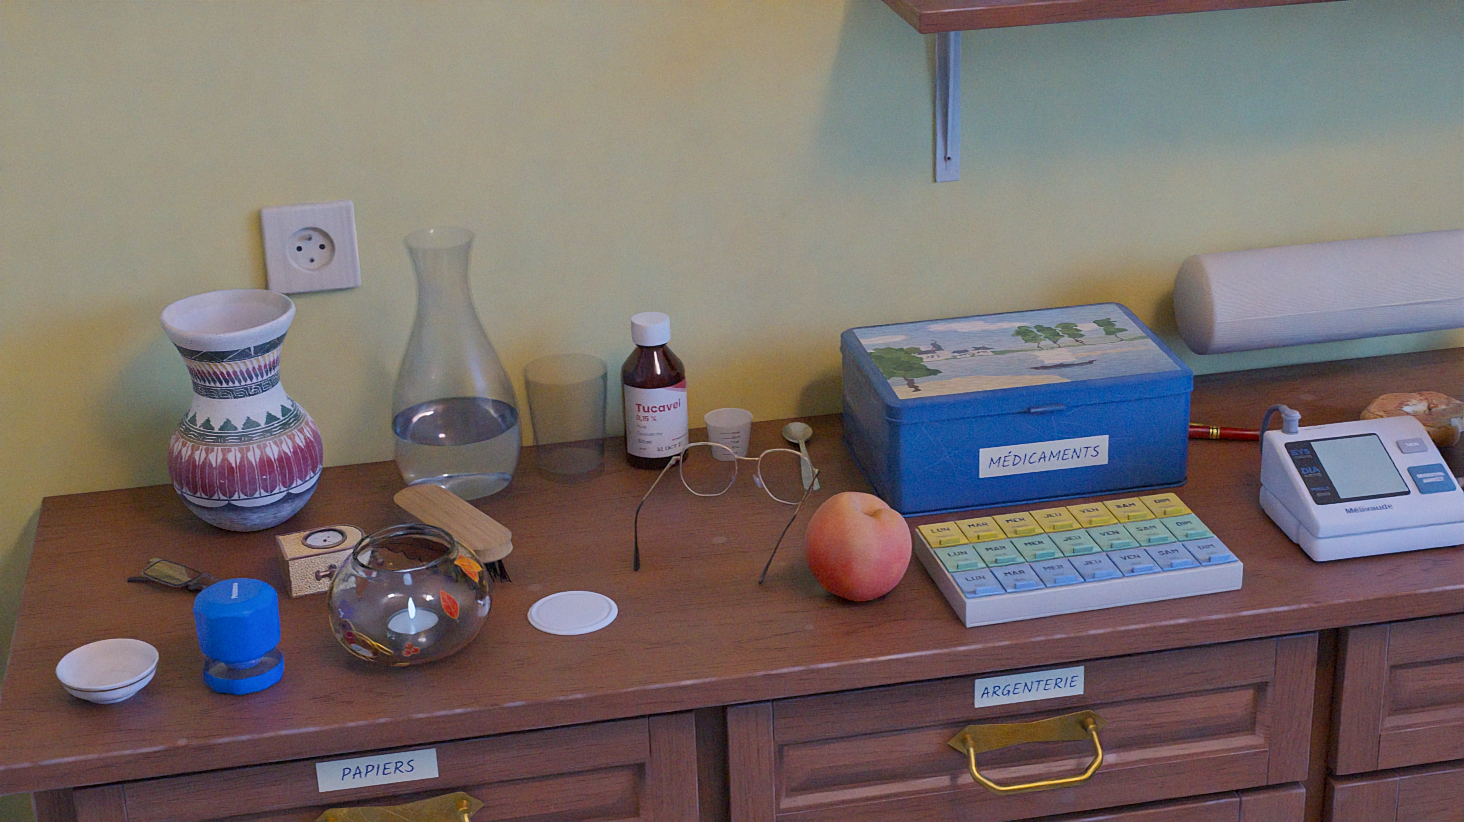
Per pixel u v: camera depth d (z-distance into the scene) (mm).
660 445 1939
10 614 1989
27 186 1850
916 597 1721
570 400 2013
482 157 1913
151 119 1848
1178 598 1706
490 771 1635
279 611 1733
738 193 1969
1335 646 1759
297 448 1835
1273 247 2013
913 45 1948
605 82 1909
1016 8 1743
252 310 1865
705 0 1898
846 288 2023
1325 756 1798
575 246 1959
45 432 1932
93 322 1903
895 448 1827
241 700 1610
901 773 1710
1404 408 1961
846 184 1985
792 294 2015
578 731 1636
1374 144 2068
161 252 1892
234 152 1871
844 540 1682
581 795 1659
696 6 1899
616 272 1975
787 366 2041
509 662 1648
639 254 1973
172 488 1949
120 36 1818
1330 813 1801
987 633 1665
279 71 1853
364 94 1874
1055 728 1712
